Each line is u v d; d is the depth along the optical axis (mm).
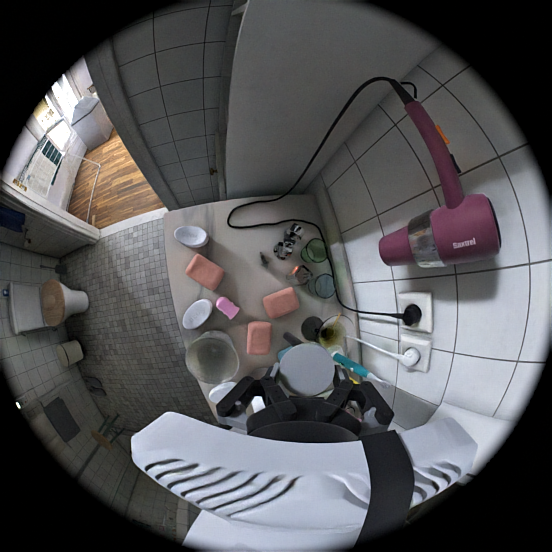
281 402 99
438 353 191
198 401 1075
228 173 400
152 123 359
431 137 79
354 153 312
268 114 226
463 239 95
